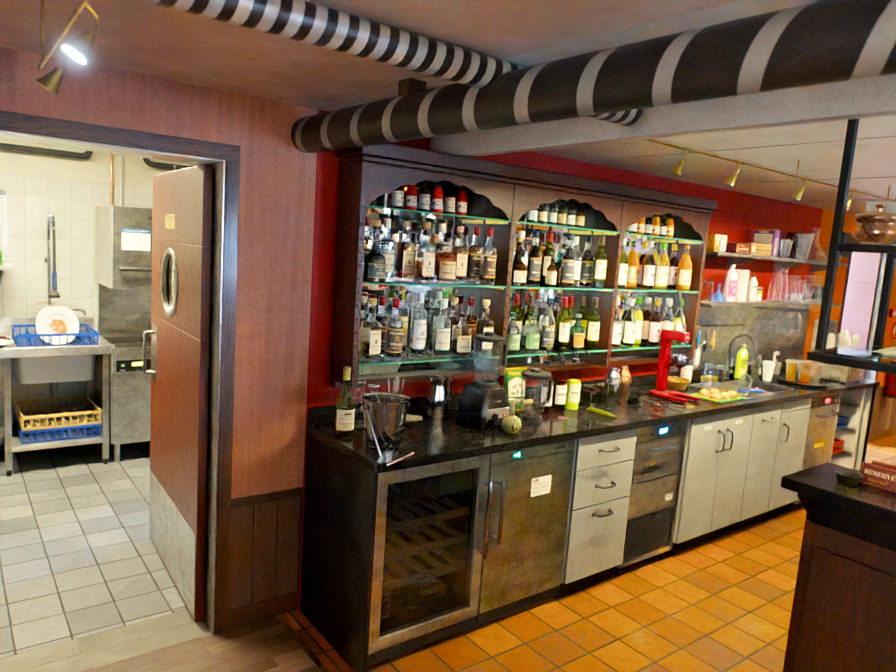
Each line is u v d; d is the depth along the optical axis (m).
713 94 1.426
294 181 2.855
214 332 2.812
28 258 5.034
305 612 3.115
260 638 2.929
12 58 2.207
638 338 4.274
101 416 5.194
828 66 1.223
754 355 4.863
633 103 1.569
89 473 4.727
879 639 2.203
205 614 3.017
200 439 2.885
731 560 4.033
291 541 3.106
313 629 3.027
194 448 2.934
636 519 3.720
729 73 1.354
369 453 2.679
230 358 2.797
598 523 3.477
